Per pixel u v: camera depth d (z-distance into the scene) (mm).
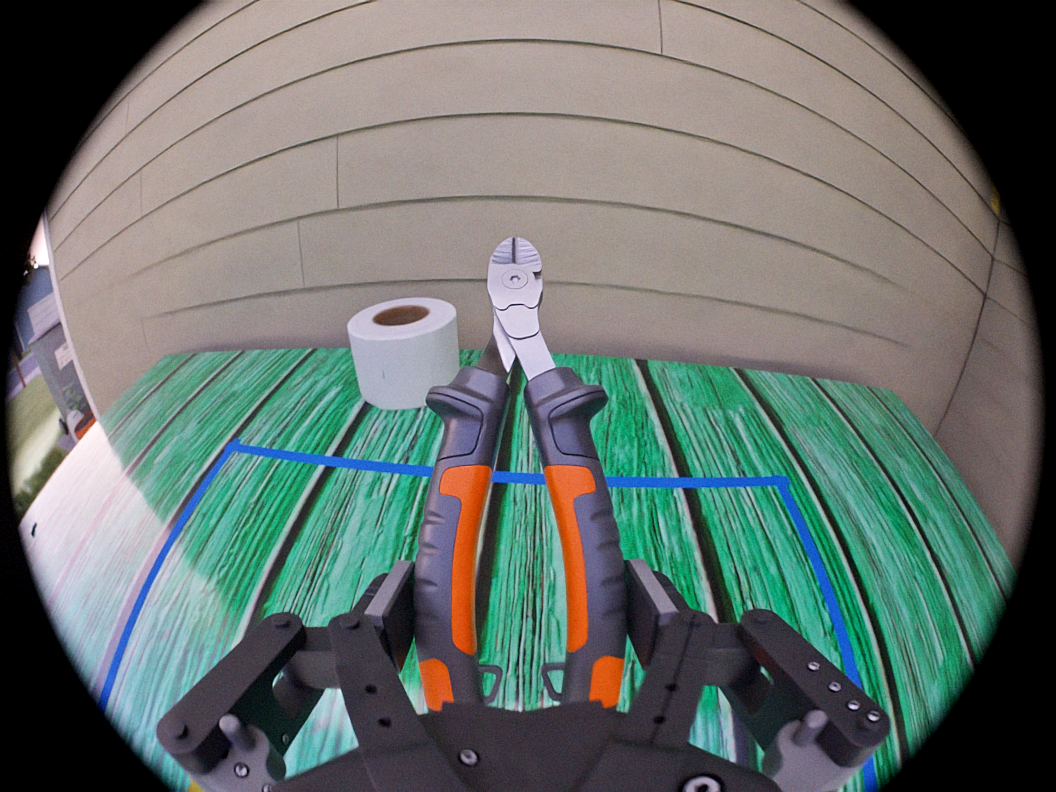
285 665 60
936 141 281
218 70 332
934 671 125
